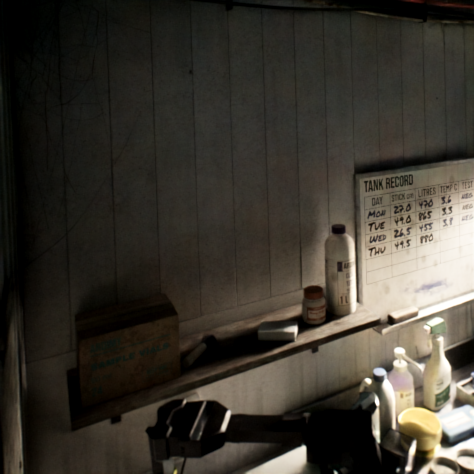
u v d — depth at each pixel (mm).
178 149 1193
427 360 1604
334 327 1221
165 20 1176
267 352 1113
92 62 1093
